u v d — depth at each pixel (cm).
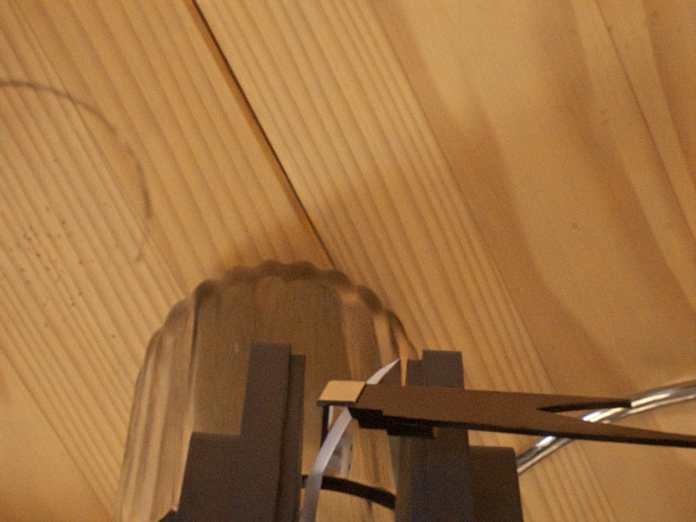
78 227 32.6
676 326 34.6
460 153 32.5
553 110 32.3
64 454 34.8
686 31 31.8
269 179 32.5
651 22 31.7
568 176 32.9
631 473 36.1
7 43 30.9
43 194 32.2
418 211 33.0
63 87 31.3
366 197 32.8
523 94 32.1
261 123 32.1
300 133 32.1
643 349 34.8
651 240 33.7
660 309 34.4
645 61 32.0
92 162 32.0
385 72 31.7
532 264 33.7
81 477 35.1
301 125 32.0
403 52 31.6
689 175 33.1
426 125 32.2
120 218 32.6
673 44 31.9
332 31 31.3
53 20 30.7
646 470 36.1
